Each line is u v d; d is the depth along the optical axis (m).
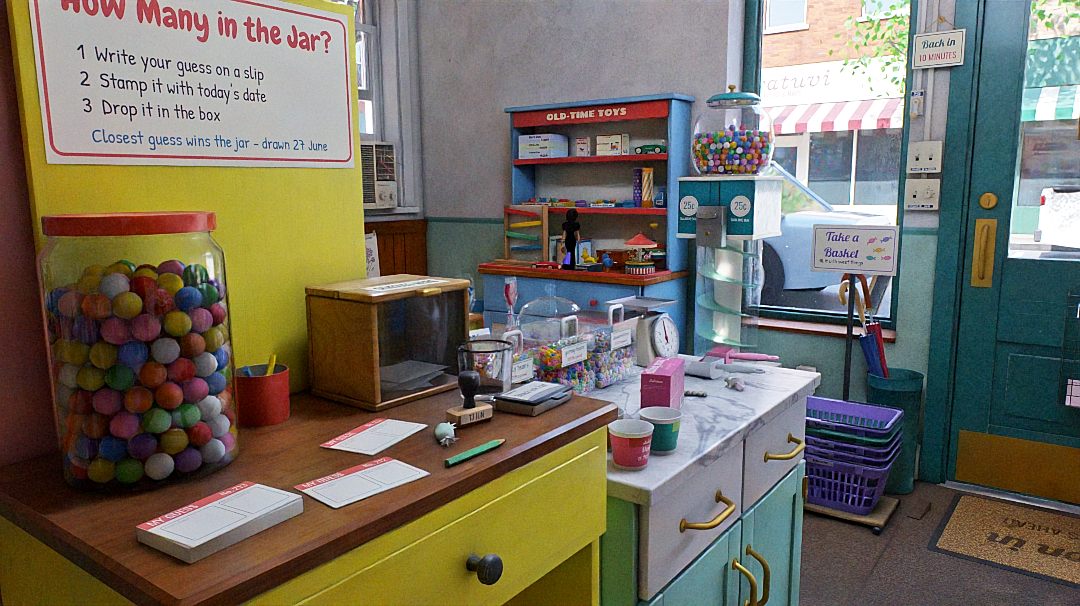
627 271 3.314
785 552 1.561
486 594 0.765
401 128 4.318
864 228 2.738
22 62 0.725
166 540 0.567
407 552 0.667
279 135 0.956
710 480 1.186
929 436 2.990
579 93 3.764
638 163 3.584
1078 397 2.637
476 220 4.285
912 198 2.894
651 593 1.051
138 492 0.686
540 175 3.936
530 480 0.814
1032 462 2.806
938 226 2.886
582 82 3.745
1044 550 2.436
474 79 4.155
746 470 1.314
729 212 2.943
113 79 0.792
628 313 1.686
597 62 3.679
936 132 2.848
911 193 2.894
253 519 0.598
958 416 2.936
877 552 2.451
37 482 0.713
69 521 0.628
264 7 0.924
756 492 1.366
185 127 0.858
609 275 3.258
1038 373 2.761
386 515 0.645
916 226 2.932
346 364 0.944
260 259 0.951
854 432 2.581
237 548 0.577
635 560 1.042
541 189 3.944
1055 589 2.217
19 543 0.713
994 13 2.690
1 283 0.763
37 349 0.795
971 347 2.876
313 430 0.857
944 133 2.832
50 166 0.752
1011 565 2.344
